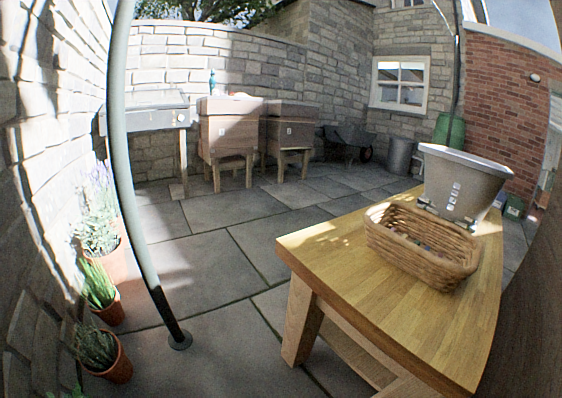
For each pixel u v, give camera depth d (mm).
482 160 613
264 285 890
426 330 195
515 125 1559
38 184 398
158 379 398
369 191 2187
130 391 316
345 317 264
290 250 367
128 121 1172
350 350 425
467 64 1933
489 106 1849
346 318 262
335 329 493
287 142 2068
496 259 310
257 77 2319
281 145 2039
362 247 384
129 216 360
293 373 506
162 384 386
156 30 1460
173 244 1092
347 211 1683
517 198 1670
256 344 605
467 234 305
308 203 1784
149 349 491
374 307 246
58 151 595
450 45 2040
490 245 367
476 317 190
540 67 897
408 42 2618
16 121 245
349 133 2722
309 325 428
